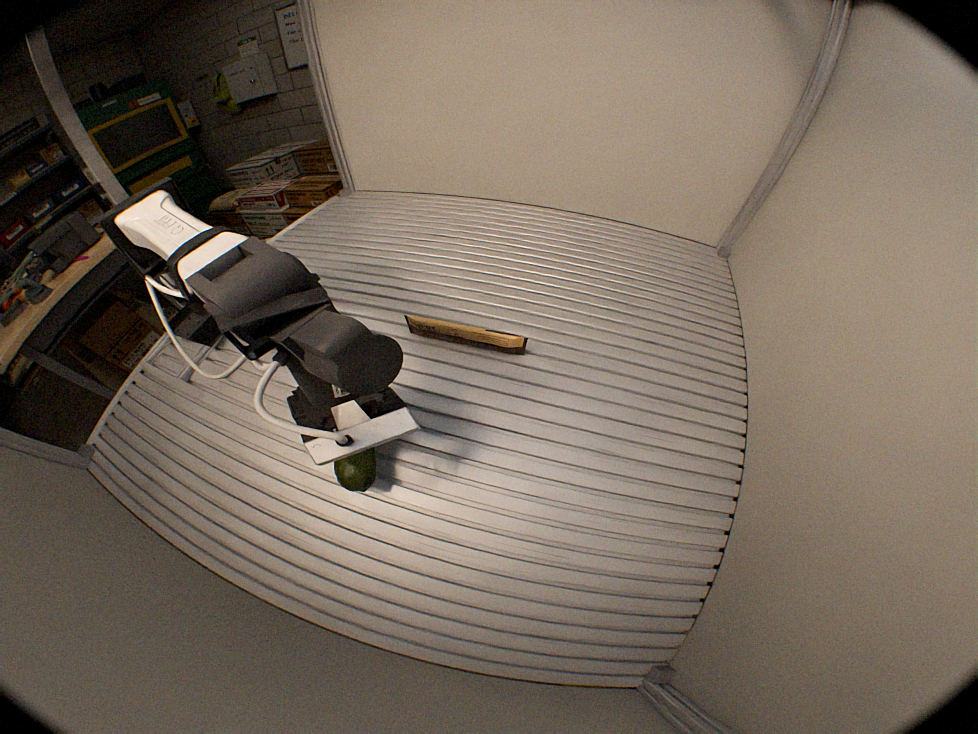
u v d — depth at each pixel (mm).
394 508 409
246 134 1808
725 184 556
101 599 125
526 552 376
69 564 137
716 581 323
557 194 769
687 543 369
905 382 181
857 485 202
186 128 1495
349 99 558
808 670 86
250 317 200
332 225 789
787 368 406
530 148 645
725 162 499
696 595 320
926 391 151
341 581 355
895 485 154
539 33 309
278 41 847
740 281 629
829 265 328
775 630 168
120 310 890
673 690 192
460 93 515
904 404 177
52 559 122
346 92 534
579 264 676
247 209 1544
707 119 411
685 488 419
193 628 172
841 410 270
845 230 282
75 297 593
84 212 1311
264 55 951
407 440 464
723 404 490
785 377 405
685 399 497
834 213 301
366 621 313
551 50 351
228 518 384
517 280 654
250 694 106
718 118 397
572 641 301
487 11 261
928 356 154
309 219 822
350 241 734
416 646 293
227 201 1486
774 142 388
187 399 495
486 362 536
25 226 848
